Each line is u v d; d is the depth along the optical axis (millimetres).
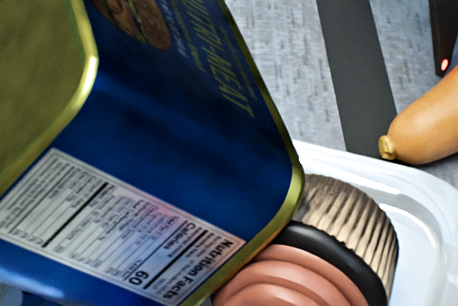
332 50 676
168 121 309
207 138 319
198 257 343
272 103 366
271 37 684
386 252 365
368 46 677
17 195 305
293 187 342
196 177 320
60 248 324
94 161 304
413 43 678
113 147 303
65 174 304
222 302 359
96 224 321
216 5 401
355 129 637
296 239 346
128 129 302
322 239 344
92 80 292
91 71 293
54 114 299
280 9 699
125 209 320
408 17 692
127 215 322
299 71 666
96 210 317
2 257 320
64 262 328
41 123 302
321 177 374
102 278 338
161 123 308
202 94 329
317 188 369
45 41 318
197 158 318
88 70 293
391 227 375
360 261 345
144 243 332
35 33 324
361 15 694
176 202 324
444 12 584
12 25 336
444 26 592
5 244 316
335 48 677
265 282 347
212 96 334
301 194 343
